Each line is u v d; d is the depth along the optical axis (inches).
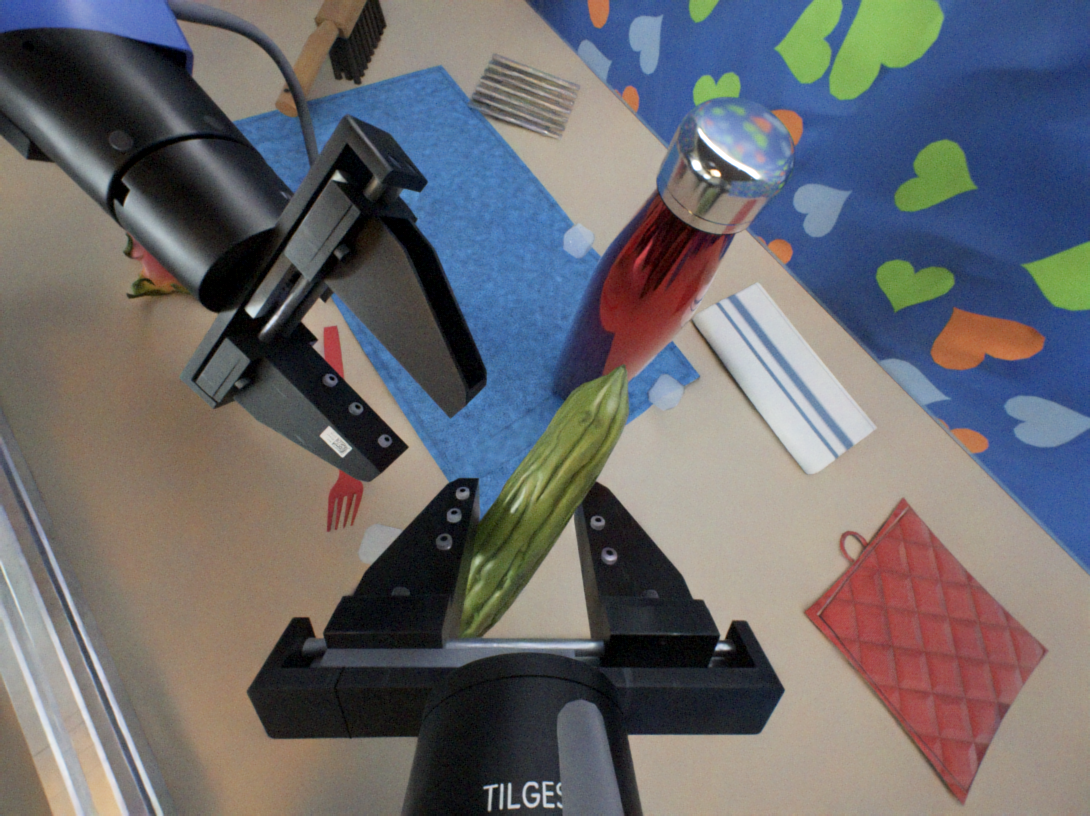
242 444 12.96
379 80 19.30
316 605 11.79
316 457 13.16
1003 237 12.75
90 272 14.11
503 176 18.25
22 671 9.52
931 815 12.36
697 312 17.49
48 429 12.30
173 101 5.07
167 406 13.01
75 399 12.69
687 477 14.85
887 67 12.77
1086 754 13.66
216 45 18.48
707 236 6.54
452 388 5.84
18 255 13.94
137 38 5.08
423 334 5.57
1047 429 14.51
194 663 10.94
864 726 12.91
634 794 3.29
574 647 4.67
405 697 4.06
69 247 14.29
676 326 8.75
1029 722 13.73
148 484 12.20
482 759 3.05
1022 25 10.45
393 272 5.28
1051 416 14.22
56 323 13.37
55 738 9.27
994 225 12.76
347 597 4.64
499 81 20.28
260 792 10.28
